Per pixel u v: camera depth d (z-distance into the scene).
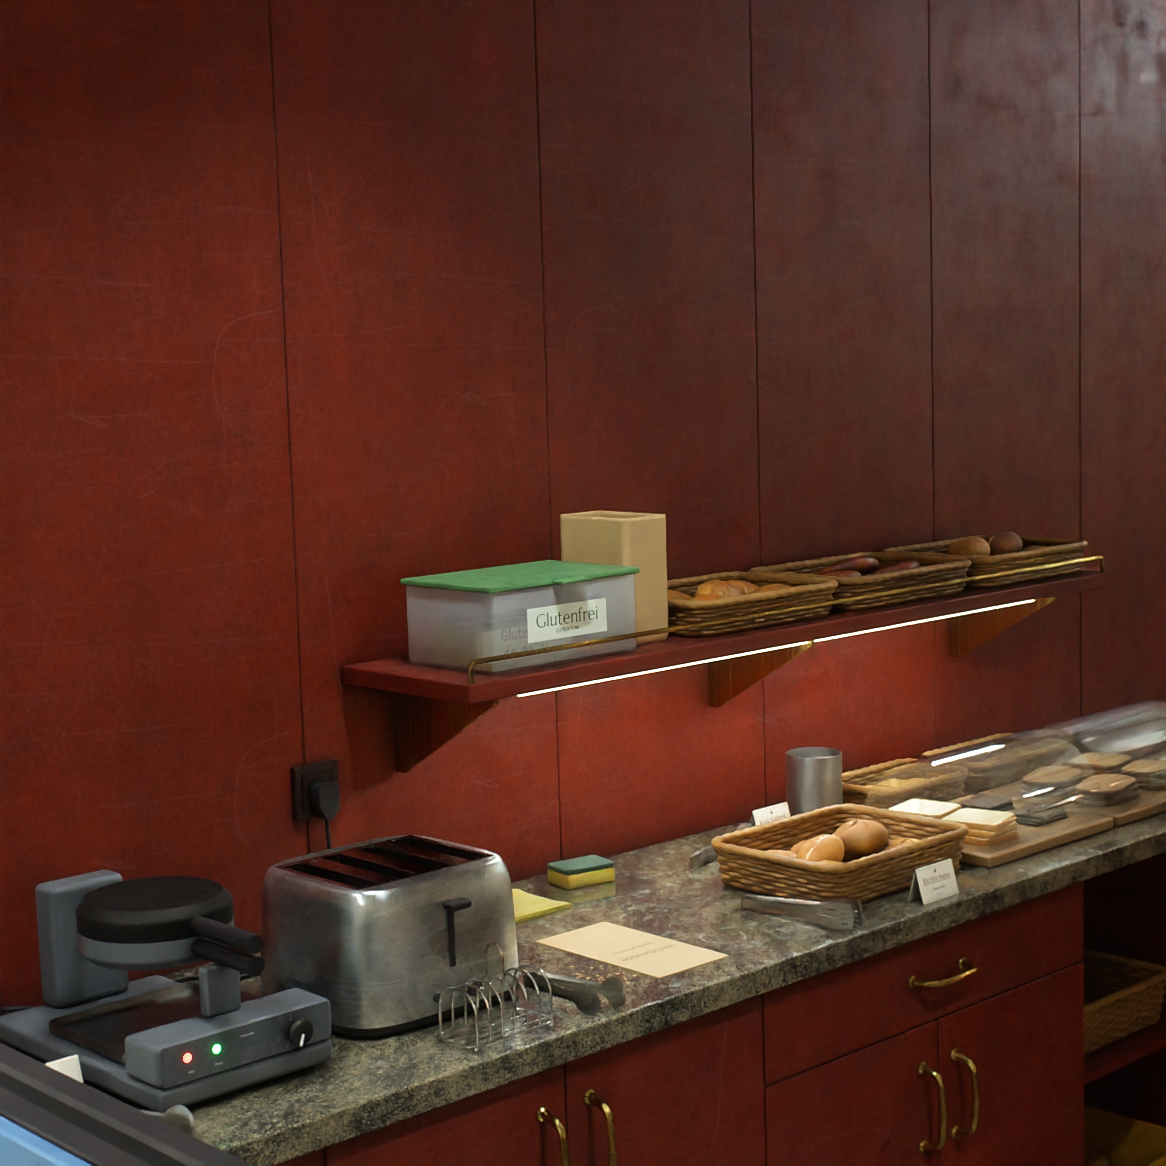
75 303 2.823
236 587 3.031
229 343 2.995
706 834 3.718
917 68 4.022
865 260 3.953
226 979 2.515
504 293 3.344
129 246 2.874
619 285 3.517
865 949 3.090
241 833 3.065
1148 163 4.594
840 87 3.871
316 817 3.157
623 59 3.489
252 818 3.077
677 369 3.626
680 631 3.353
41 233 2.782
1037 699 4.437
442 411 3.272
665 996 2.815
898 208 4.011
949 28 4.082
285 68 3.030
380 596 3.213
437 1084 2.535
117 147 2.851
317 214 3.085
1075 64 4.380
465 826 3.362
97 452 2.861
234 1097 2.486
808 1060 3.063
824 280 3.876
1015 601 3.843
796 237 3.815
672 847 3.631
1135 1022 3.821
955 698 4.238
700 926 3.142
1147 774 3.870
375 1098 2.472
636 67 3.511
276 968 2.771
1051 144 4.340
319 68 3.071
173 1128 0.569
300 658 3.118
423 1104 2.522
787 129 3.779
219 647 3.018
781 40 3.752
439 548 3.287
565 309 3.436
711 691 3.727
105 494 2.874
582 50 3.425
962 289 4.165
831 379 3.908
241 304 3.005
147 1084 2.432
